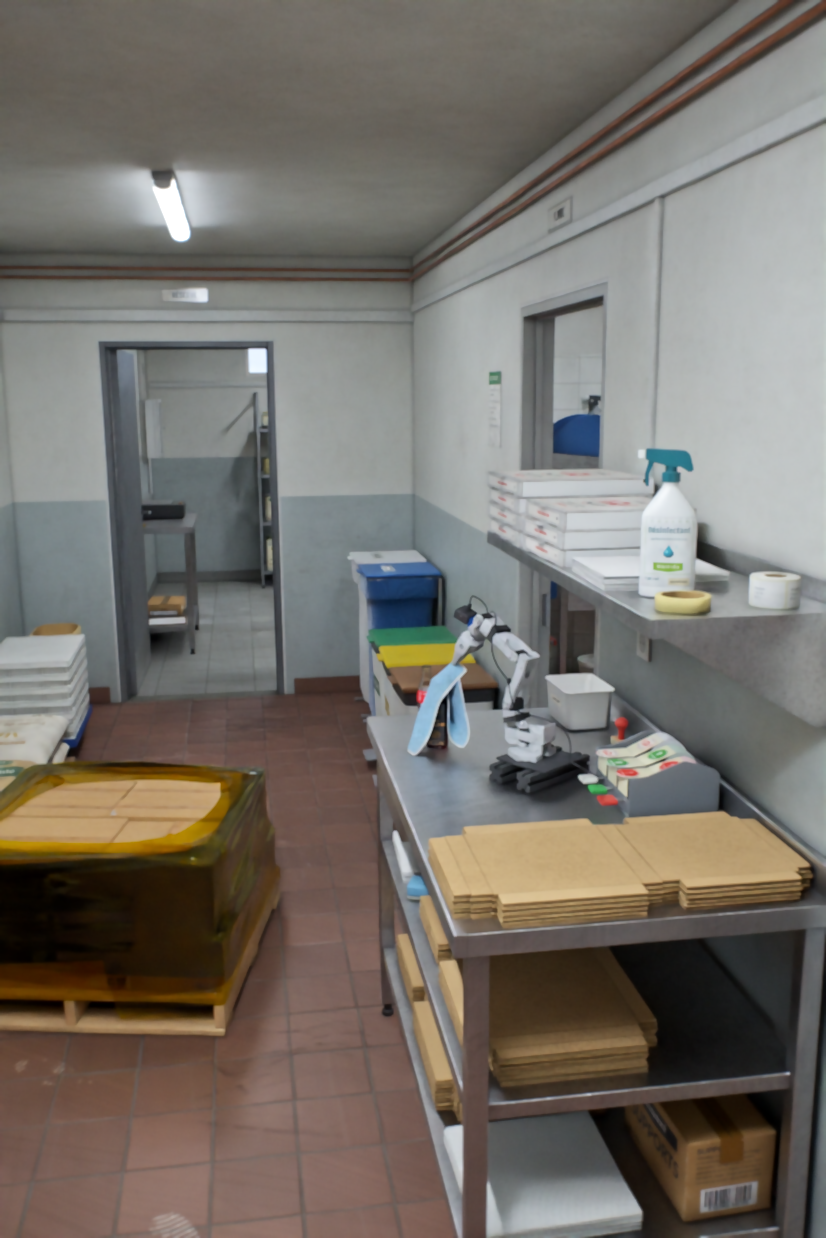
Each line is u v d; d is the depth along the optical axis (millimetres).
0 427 6027
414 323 6364
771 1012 2243
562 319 6532
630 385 2909
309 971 3508
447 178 4031
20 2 2193
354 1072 2984
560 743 2860
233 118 3129
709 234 2392
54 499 6301
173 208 4265
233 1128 2760
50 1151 2681
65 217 4845
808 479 2015
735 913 1925
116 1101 2870
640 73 2717
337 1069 2998
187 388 10440
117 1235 2414
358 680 6777
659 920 1905
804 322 2008
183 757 5590
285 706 6482
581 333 6566
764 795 2237
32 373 6149
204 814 3466
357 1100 2866
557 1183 2188
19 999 3357
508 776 2571
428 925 2536
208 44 2466
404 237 5552
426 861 2147
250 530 10795
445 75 2721
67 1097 2887
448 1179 2257
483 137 3387
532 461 4077
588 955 2372
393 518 6618
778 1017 2214
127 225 5088
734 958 2408
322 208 4663
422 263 6018
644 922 1901
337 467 6507
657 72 2645
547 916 1885
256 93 2871
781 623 1861
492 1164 2242
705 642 1899
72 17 2282
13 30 2361
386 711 5028
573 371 6604
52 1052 3086
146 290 6152
